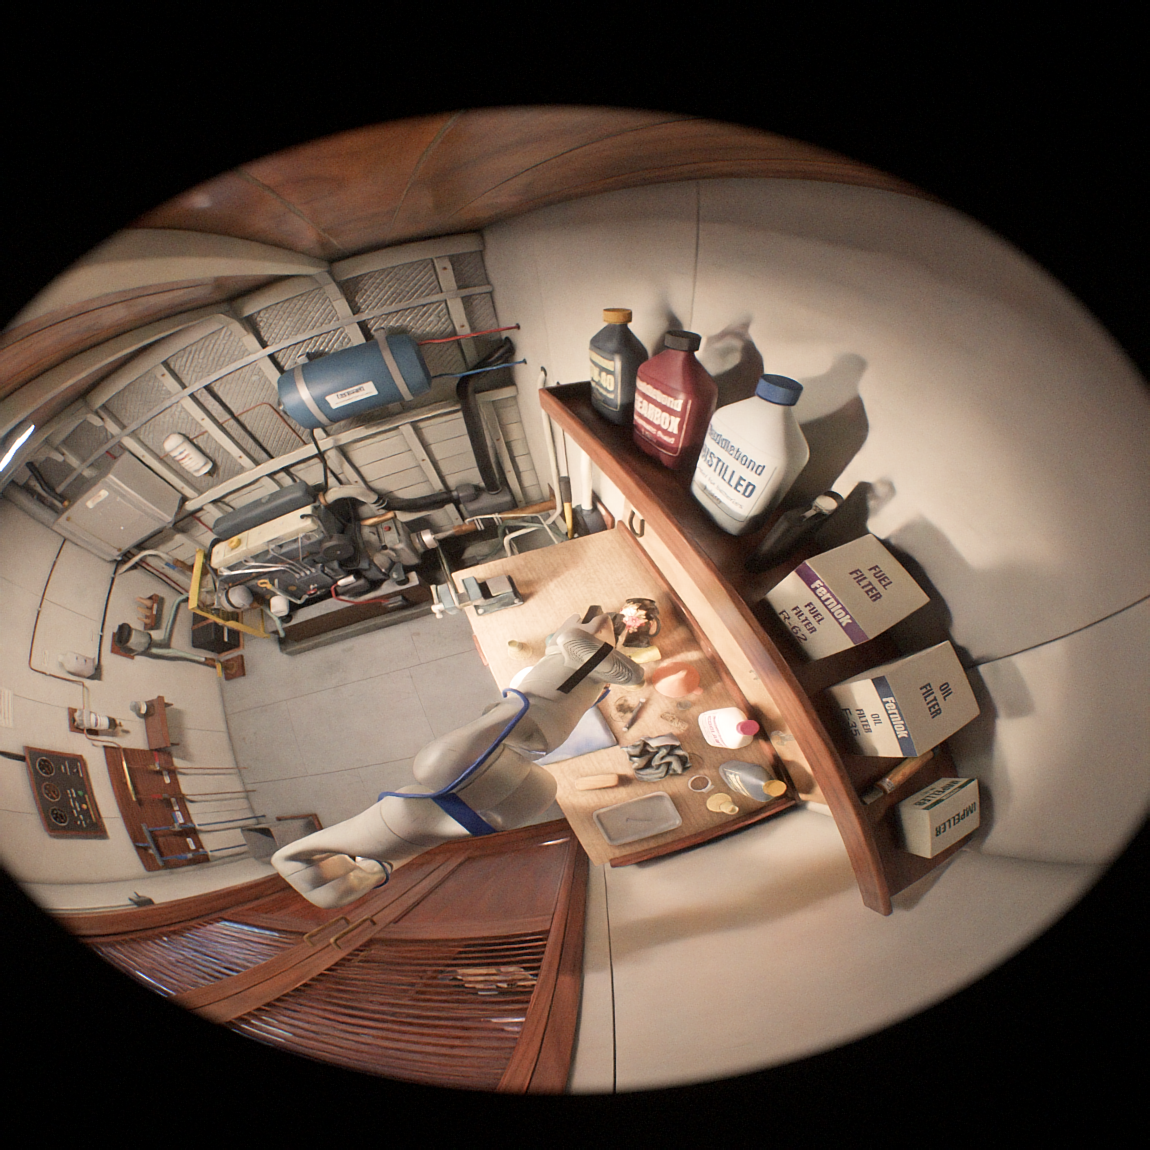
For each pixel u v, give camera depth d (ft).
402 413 4.581
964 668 0.888
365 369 2.972
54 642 2.625
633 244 0.995
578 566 3.753
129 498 3.075
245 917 1.611
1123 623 0.235
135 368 1.812
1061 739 0.416
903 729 0.764
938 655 0.828
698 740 2.880
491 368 3.680
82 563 3.557
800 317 0.767
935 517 0.832
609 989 0.673
